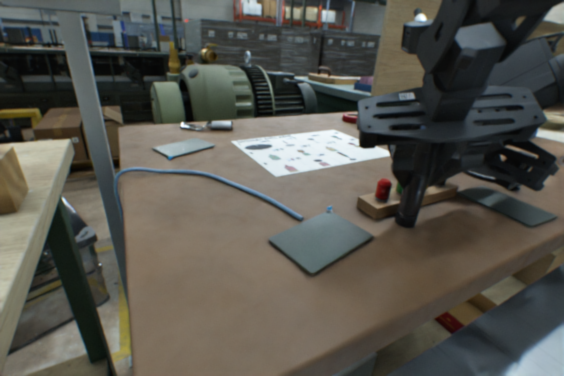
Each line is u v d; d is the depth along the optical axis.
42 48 3.462
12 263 0.298
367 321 0.231
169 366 0.192
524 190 0.480
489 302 1.048
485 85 0.222
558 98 0.284
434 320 1.036
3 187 0.367
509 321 0.384
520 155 0.364
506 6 0.147
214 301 0.242
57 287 1.103
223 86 1.046
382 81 1.117
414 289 0.265
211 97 1.026
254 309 0.236
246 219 0.358
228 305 0.239
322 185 0.459
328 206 0.398
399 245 0.325
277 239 0.318
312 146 0.638
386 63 1.091
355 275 0.278
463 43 0.200
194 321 0.223
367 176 0.501
